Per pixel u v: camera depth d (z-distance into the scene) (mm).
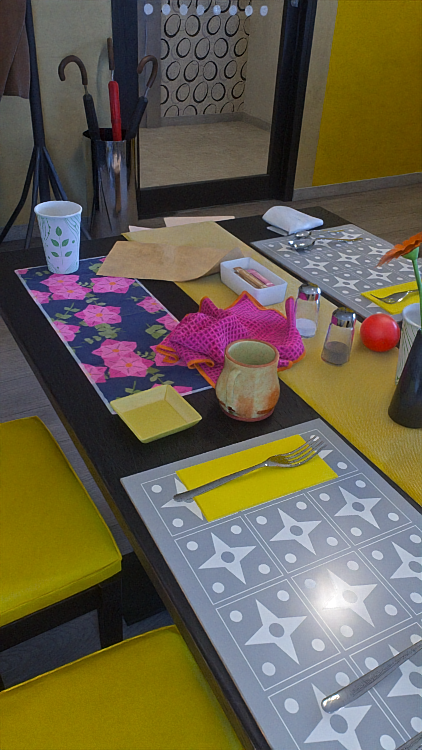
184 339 887
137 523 655
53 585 950
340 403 847
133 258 1205
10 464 1137
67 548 989
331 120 3724
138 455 742
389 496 700
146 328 988
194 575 598
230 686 516
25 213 3122
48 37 2787
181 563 609
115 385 856
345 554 629
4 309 1017
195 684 820
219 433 783
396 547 640
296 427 793
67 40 2829
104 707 786
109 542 1020
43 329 971
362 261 1240
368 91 3748
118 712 782
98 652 868
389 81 3786
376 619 570
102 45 2909
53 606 960
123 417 783
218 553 621
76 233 1103
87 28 2844
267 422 807
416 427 806
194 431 784
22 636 957
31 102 2620
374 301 1092
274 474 715
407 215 3757
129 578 1485
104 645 1083
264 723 489
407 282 1169
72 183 3160
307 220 1372
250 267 1150
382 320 937
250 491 691
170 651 857
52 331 967
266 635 550
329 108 3675
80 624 1400
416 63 3816
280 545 634
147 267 1164
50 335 957
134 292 1088
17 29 2307
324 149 3804
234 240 1306
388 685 520
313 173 3854
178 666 838
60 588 949
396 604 584
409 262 1247
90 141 2894
